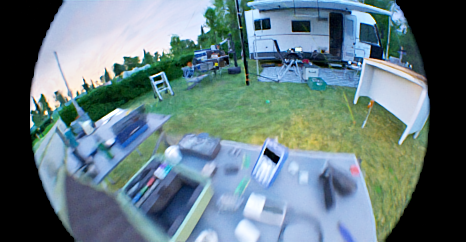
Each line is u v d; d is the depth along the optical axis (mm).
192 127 1843
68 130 448
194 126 1853
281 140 1331
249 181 403
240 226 257
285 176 391
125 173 1108
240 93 2720
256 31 4600
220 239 242
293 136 1345
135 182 343
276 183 376
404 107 702
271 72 4149
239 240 235
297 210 276
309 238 194
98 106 2589
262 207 291
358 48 3102
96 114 2531
